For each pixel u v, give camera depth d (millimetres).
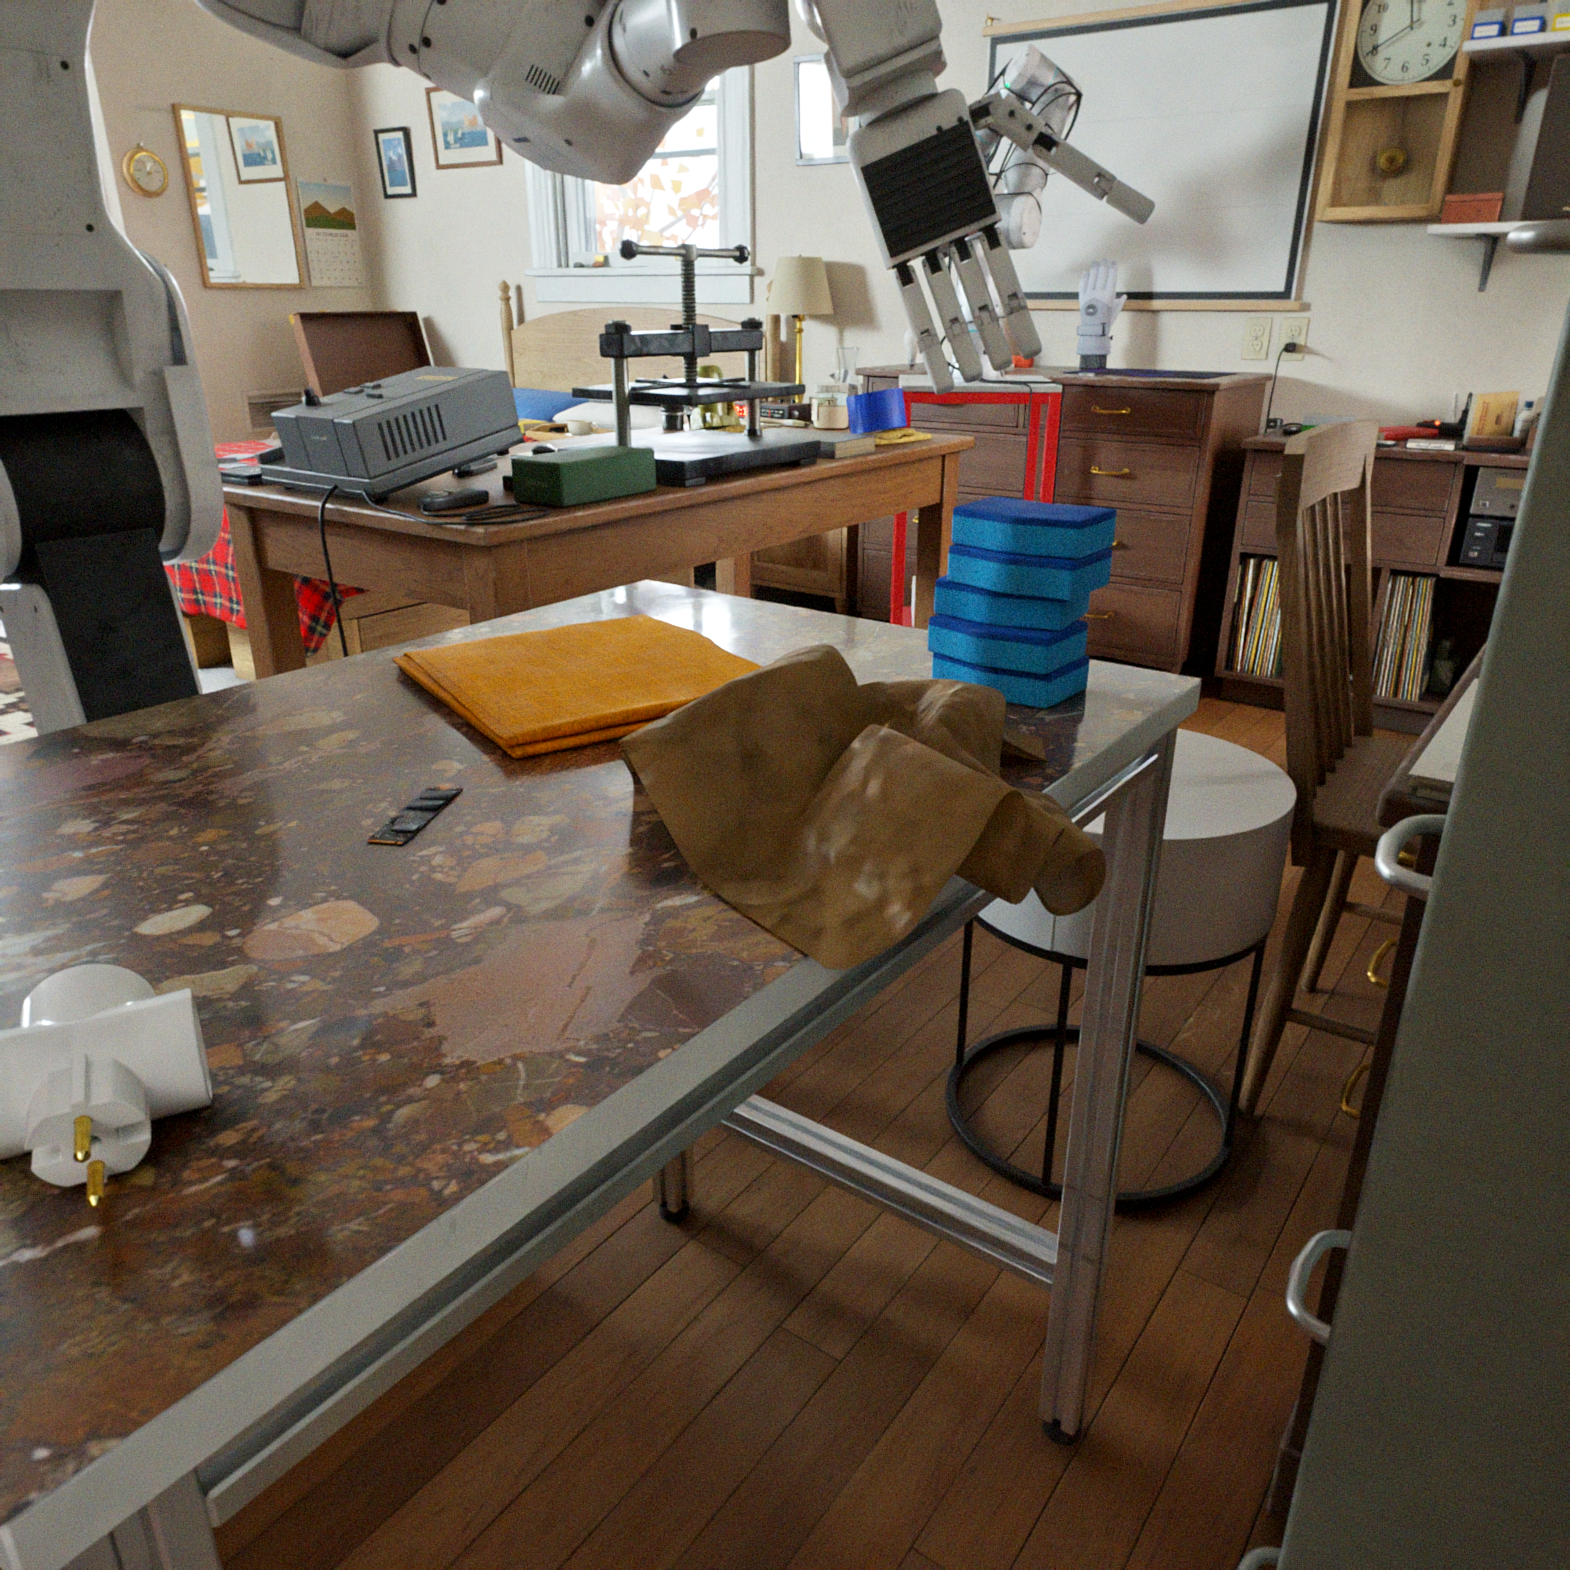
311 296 5368
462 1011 498
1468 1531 543
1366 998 1979
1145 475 3297
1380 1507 565
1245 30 3244
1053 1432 1211
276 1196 396
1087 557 833
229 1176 405
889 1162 1273
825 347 4299
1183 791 1444
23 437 960
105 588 1020
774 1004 526
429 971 527
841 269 4169
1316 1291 1398
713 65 794
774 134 4161
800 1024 578
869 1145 1634
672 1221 1497
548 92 945
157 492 1034
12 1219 387
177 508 1054
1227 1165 1599
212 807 695
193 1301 355
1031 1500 1156
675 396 1792
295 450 1679
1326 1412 566
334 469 1647
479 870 620
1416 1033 486
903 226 778
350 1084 452
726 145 4265
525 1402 1256
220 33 4822
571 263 4899
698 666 910
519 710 816
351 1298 365
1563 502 403
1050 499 3023
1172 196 3472
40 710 1054
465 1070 460
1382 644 3134
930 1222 1225
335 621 3127
